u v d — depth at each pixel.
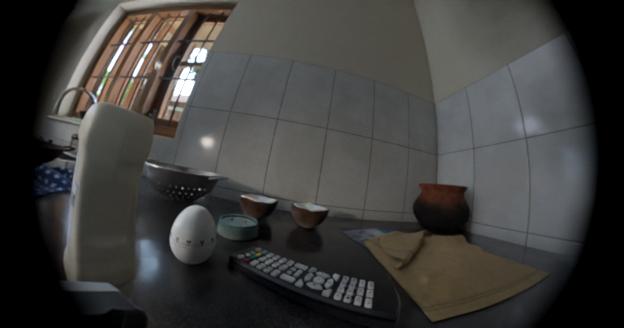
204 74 0.577
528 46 0.254
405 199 0.622
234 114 0.573
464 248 0.258
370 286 0.127
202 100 0.561
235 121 0.570
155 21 0.699
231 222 0.258
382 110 0.665
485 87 0.434
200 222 0.144
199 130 0.544
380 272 0.194
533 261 0.155
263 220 0.380
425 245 0.295
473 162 0.478
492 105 0.408
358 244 0.309
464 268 0.179
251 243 0.236
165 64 0.671
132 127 0.059
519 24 0.264
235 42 0.628
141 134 0.065
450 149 0.604
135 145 0.062
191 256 0.128
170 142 0.519
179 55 0.737
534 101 0.259
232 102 0.578
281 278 0.136
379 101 0.670
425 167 0.660
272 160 0.570
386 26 0.783
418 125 0.686
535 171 0.253
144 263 0.103
